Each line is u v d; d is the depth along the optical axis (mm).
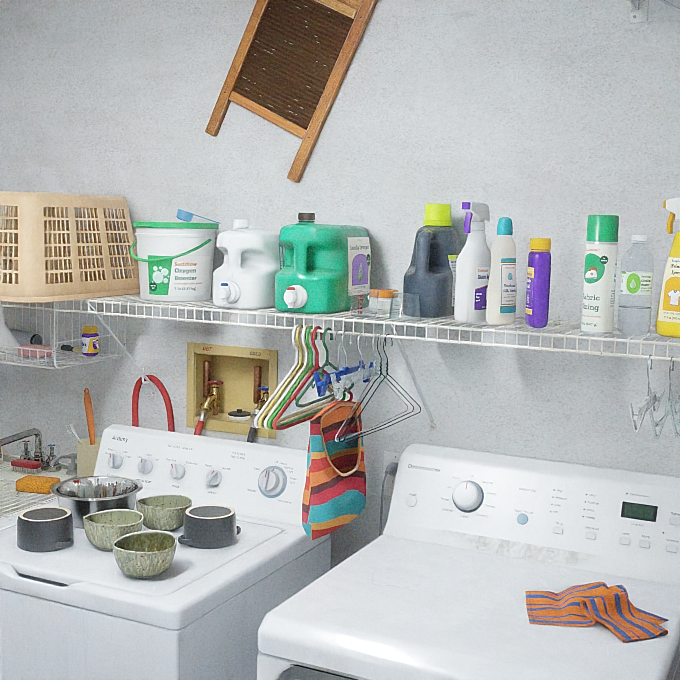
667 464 2279
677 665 1762
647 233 2250
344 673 1709
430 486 2272
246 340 2743
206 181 2751
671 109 2202
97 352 2859
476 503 2201
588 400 2345
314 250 2345
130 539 2068
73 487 2431
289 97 2600
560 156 2319
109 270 2687
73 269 2559
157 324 2870
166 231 2527
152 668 1896
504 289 2161
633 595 1926
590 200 2299
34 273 2440
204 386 2865
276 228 2668
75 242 2571
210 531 2181
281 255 2457
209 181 2746
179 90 2761
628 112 2243
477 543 2176
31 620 2022
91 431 2893
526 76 2336
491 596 1902
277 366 2704
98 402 2993
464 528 2207
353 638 1715
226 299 2372
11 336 2893
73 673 1986
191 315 2815
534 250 2121
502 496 2199
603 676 1576
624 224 2270
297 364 2332
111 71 2856
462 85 2406
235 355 2757
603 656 1650
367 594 1896
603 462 2343
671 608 1866
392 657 1669
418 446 2346
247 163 2688
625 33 2230
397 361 2550
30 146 3013
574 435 2367
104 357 2966
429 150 2458
